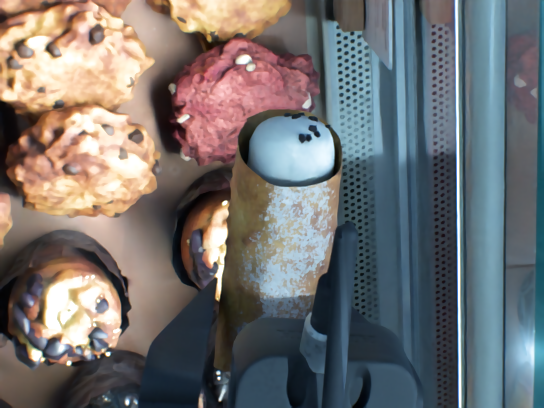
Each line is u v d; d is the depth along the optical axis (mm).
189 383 454
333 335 335
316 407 356
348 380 354
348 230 323
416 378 467
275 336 361
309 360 351
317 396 355
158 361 460
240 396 353
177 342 473
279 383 353
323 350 346
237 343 370
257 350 355
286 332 364
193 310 496
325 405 345
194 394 454
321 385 354
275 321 371
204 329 485
